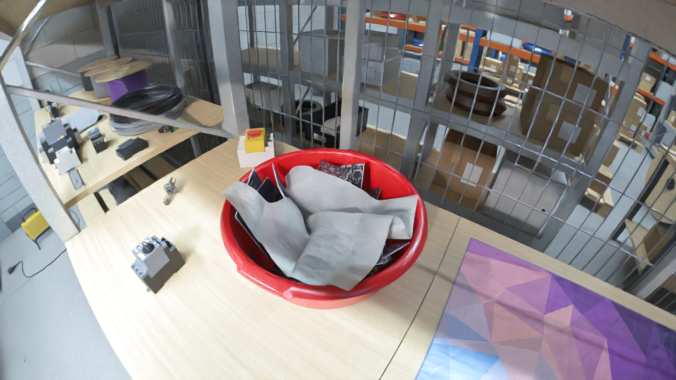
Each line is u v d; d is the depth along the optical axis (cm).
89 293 44.3
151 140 84.1
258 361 39.9
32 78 116.0
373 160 63.0
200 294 48.9
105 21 141.6
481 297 50.1
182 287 49.6
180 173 79.5
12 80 102.5
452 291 51.5
